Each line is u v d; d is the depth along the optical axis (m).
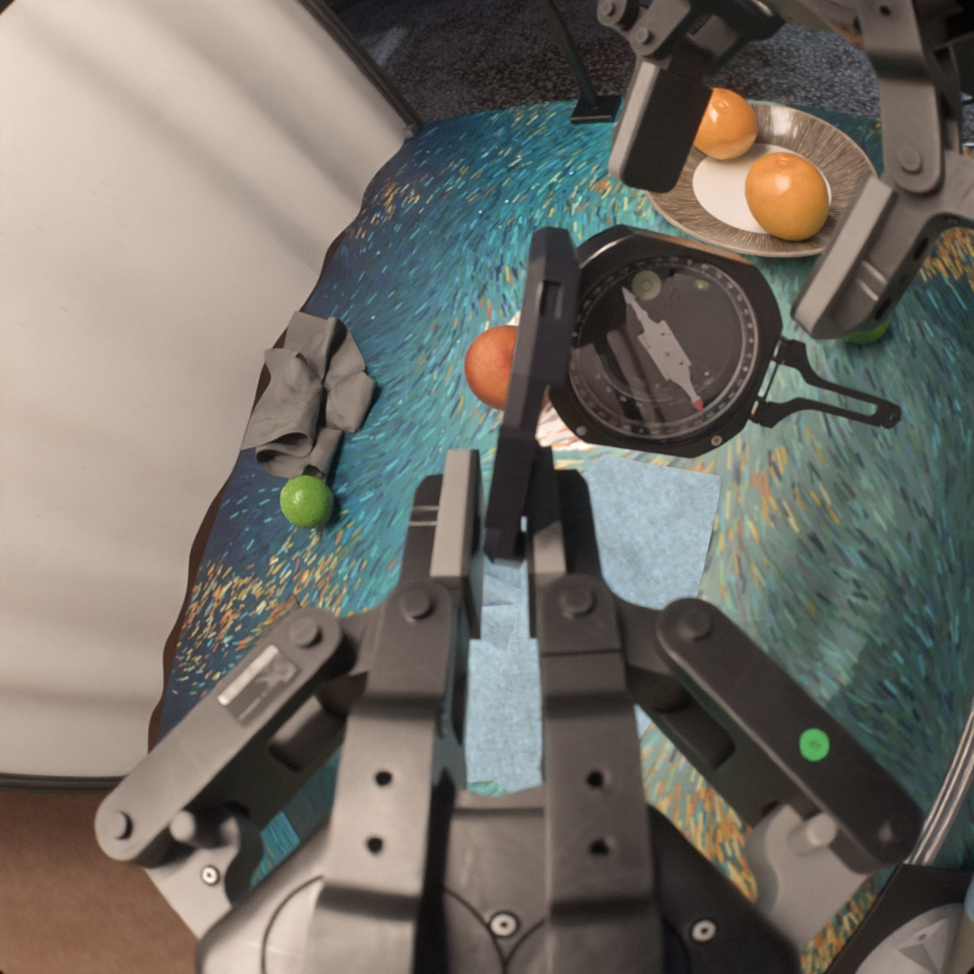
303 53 0.499
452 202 0.599
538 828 0.055
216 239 0.529
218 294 0.574
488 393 0.417
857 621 0.292
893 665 0.269
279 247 0.607
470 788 0.384
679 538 0.366
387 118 0.670
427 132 0.691
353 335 0.600
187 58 0.374
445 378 0.514
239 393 0.636
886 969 0.141
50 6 0.185
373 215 0.669
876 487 0.308
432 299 0.557
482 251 0.546
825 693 0.289
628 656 0.077
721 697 0.064
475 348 0.414
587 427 0.151
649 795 0.323
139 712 0.585
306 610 0.083
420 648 0.076
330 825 0.057
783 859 0.050
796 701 0.061
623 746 0.057
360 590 0.488
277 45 0.468
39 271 0.355
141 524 0.566
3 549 0.384
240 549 0.588
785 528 0.336
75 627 0.492
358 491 0.523
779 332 0.128
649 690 0.079
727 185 0.422
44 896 0.406
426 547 0.098
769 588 0.330
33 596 0.429
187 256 0.513
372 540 0.498
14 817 0.527
